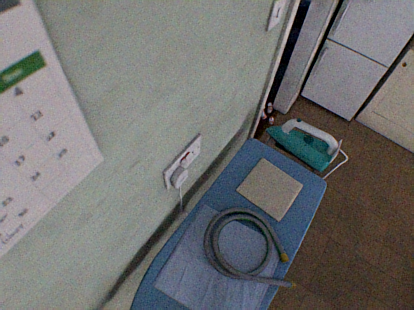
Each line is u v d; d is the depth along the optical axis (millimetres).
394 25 1540
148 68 344
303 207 843
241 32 543
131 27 275
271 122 2199
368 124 2302
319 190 884
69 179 309
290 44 2232
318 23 1574
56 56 208
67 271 433
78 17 213
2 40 162
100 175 379
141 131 417
